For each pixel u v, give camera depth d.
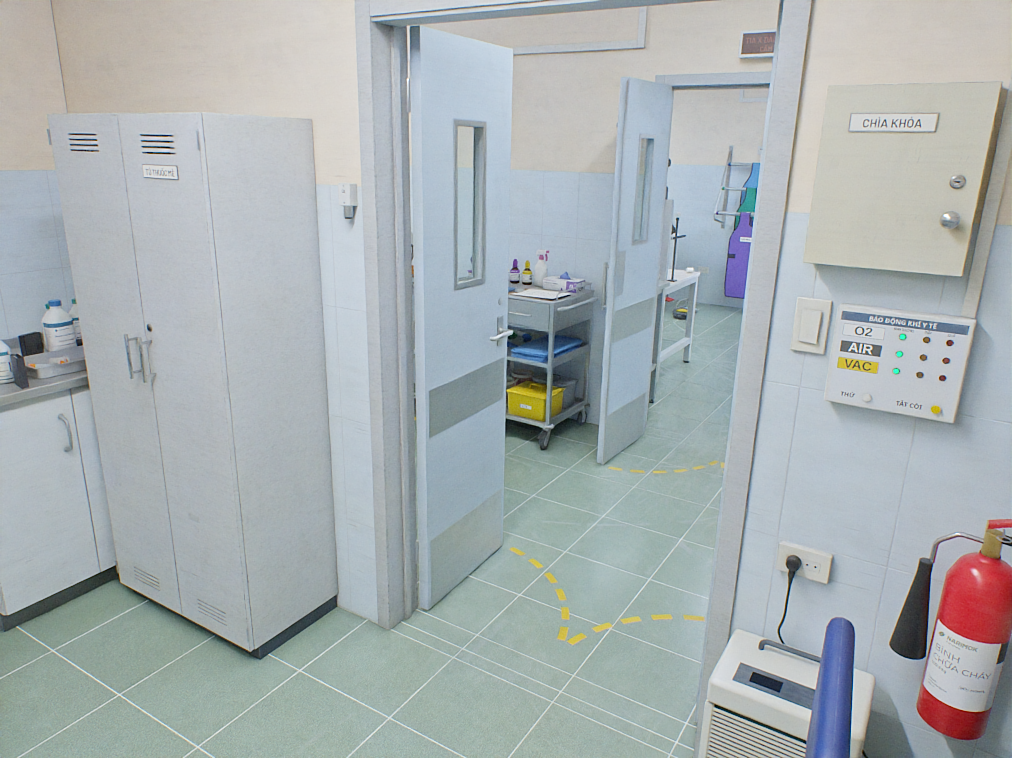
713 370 6.088
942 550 1.649
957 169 1.395
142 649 2.589
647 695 2.424
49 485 2.647
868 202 1.487
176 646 2.608
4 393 2.456
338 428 2.611
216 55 2.480
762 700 1.664
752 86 3.872
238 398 2.264
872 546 1.728
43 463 2.615
